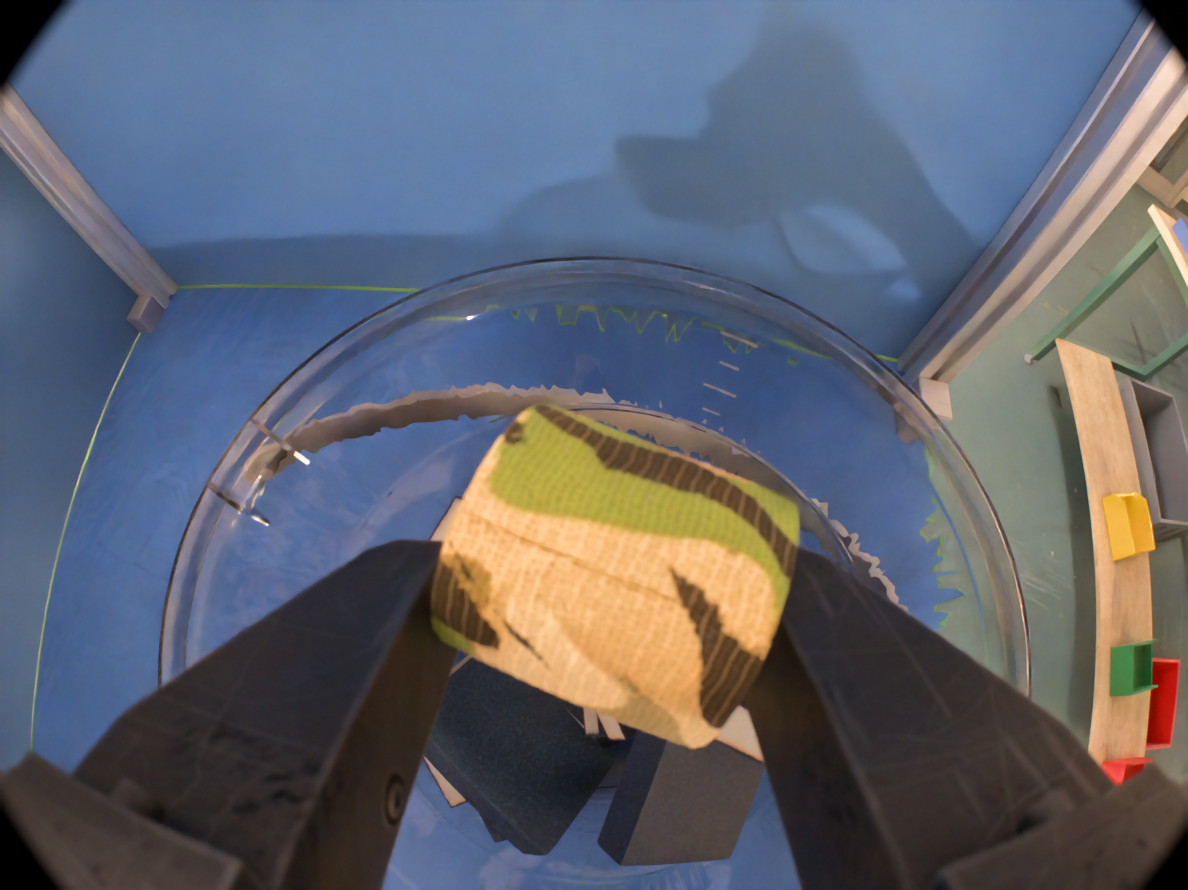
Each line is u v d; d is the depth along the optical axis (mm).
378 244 446
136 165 326
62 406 399
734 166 312
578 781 235
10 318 296
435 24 232
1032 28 144
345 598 74
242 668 55
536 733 239
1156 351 1441
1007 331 1447
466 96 286
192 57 227
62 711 324
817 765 53
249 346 494
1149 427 1212
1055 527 1180
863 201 309
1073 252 235
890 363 467
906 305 395
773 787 66
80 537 408
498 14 226
